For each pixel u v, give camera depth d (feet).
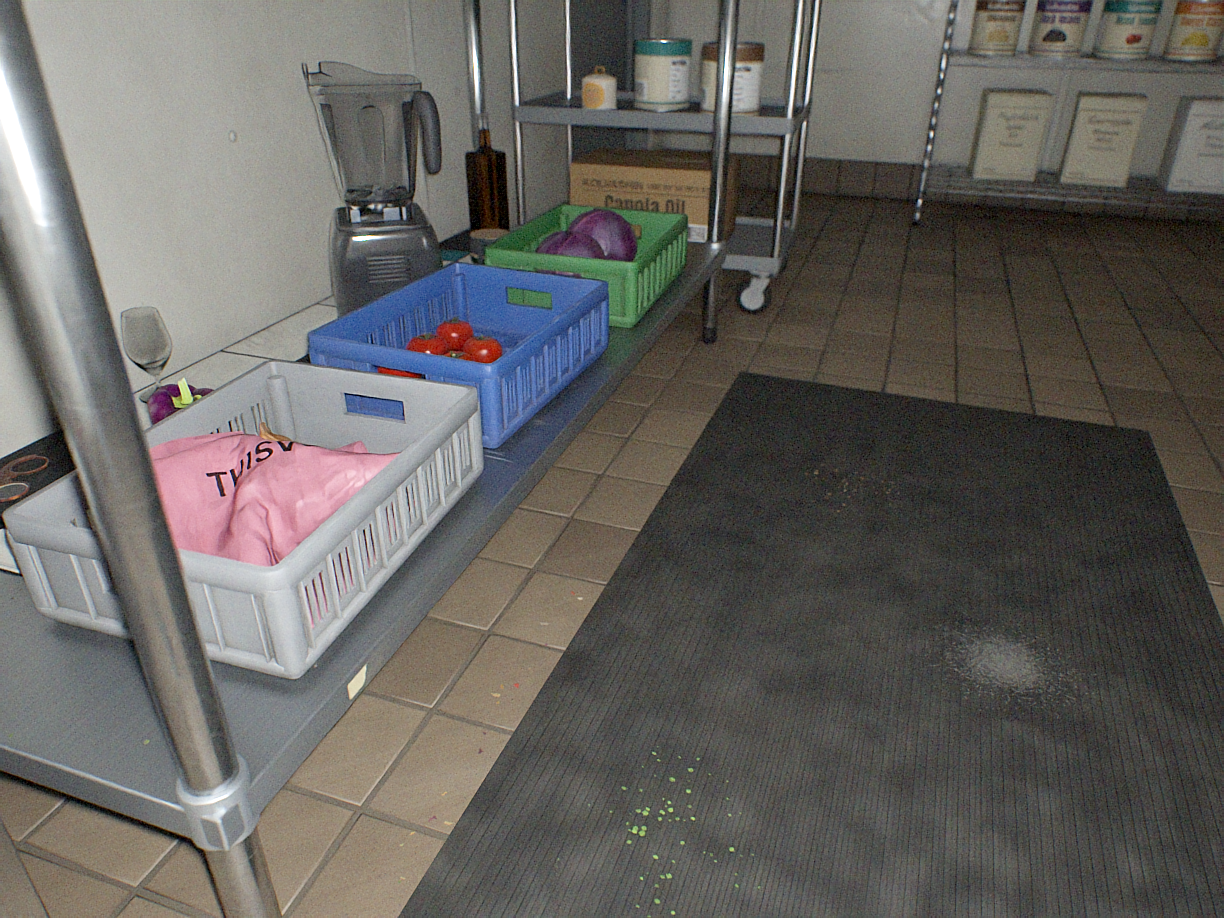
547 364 4.084
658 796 3.156
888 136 11.936
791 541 4.621
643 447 5.591
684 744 3.369
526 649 3.874
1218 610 4.154
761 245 8.121
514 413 3.900
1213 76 10.465
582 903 2.781
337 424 3.676
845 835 3.016
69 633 2.712
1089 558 4.501
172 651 1.906
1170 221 11.220
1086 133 10.215
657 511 4.877
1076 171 10.423
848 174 12.303
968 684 3.677
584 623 4.013
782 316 7.847
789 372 6.704
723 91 6.263
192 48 4.524
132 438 1.691
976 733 3.434
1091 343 7.302
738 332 7.472
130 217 4.331
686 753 3.334
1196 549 4.605
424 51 6.567
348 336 4.158
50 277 1.497
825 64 11.791
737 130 7.088
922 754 3.338
